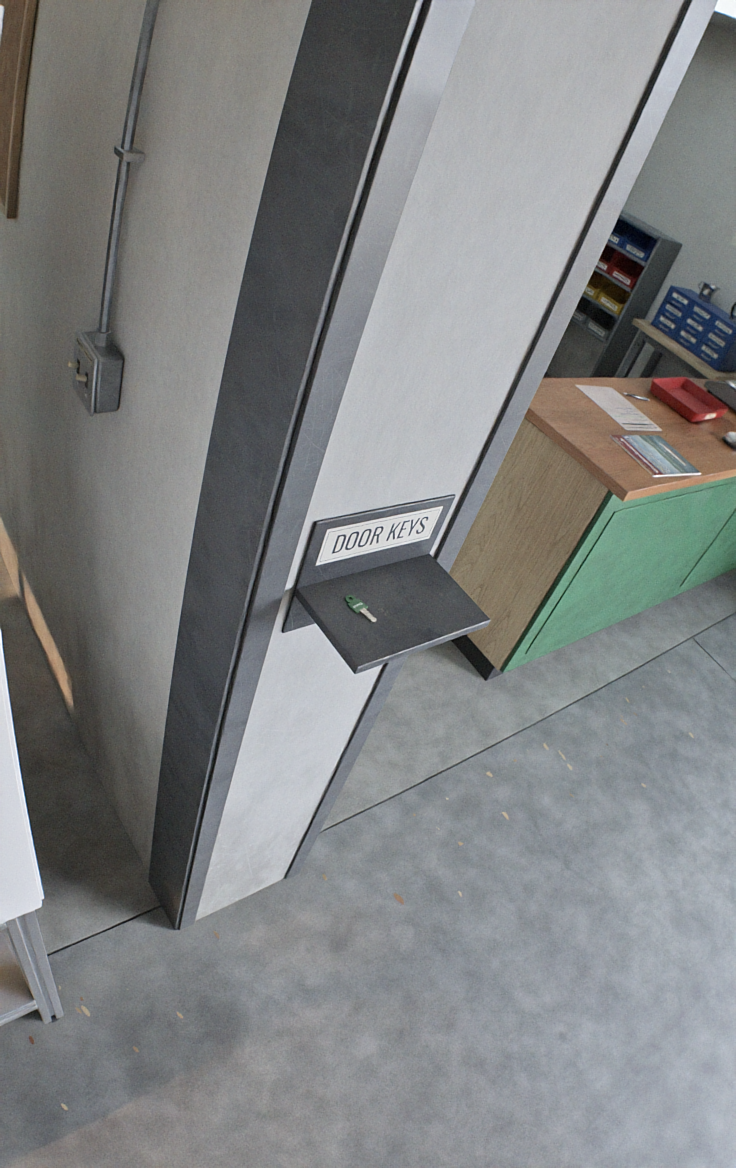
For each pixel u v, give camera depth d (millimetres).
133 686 1417
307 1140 1428
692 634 3312
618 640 3088
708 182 3774
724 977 2035
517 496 2307
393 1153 1455
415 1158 1458
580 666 2884
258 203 689
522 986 1854
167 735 1289
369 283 640
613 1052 1774
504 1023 1764
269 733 1210
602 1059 1752
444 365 798
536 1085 1659
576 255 772
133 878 1755
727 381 2861
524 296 786
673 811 2477
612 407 2390
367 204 571
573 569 2262
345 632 911
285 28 581
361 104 525
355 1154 1433
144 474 1098
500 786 2333
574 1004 1853
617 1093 1689
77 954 1571
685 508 2491
